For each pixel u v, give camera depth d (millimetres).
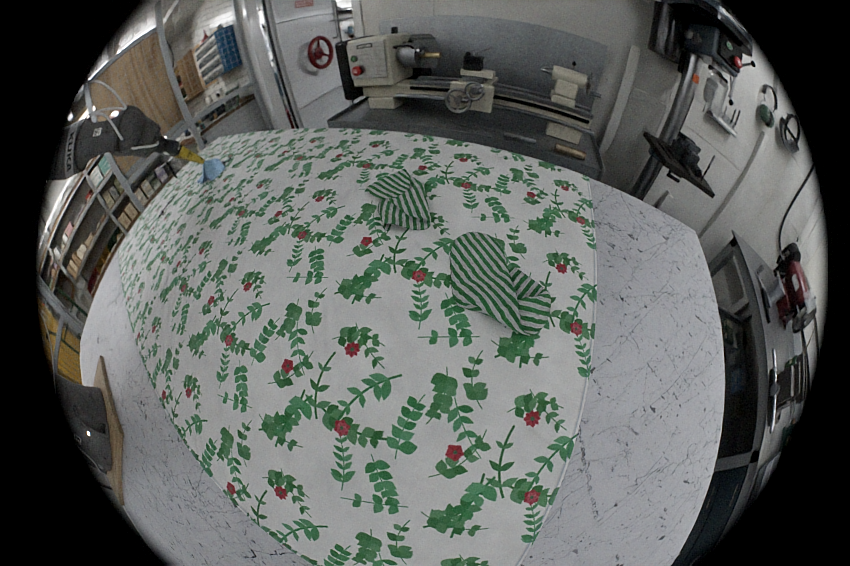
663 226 362
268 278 312
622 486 143
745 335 433
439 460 190
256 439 188
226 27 642
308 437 198
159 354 227
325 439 199
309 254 333
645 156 766
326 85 1772
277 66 1169
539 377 232
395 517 154
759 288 252
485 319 273
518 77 768
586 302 278
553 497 155
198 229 393
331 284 304
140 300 285
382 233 350
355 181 428
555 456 182
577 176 435
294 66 1320
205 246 359
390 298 291
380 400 225
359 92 791
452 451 195
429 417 215
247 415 203
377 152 487
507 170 437
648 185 751
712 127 424
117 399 141
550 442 191
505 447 194
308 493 161
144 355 219
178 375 215
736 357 420
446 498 167
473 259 317
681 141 460
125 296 290
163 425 161
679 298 270
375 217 370
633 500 126
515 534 135
